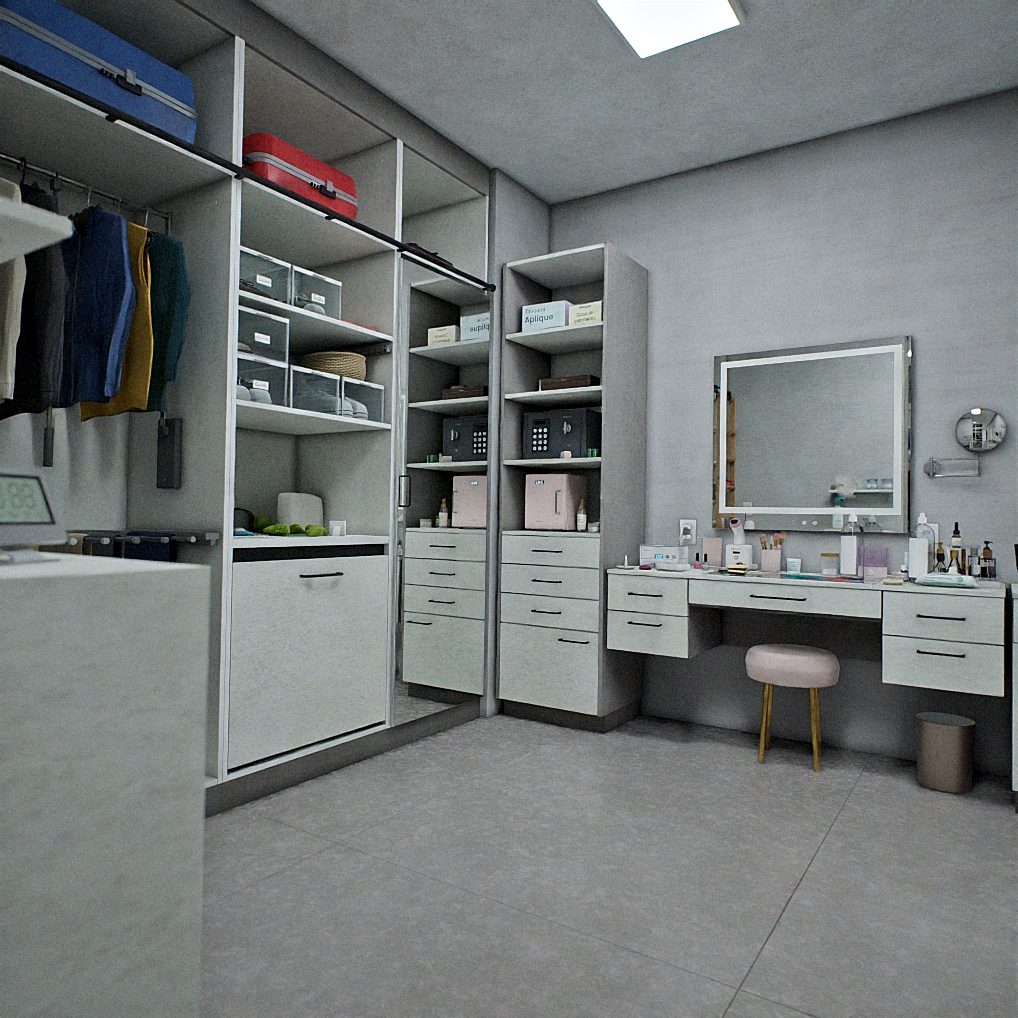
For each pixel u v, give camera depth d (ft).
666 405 12.321
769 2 8.228
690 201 12.182
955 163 10.117
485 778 9.238
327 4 8.379
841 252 10.888
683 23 8.436
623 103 10.278
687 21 8.401
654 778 9.338
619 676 11.596
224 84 8.265
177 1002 2.580
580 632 11.300
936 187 10.235
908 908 6.287
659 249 12.460
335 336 10.089
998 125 9.856
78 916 2.302
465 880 6.643
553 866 6.938
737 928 5.935
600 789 8.928
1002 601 8.367
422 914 6.066
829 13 8.390
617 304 11.497
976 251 9.957
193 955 2.631
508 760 9.935
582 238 13.276
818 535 10.963
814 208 11.111
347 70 9.571
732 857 7.184
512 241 12.620
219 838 7.415
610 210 12.983
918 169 10.362
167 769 2.547
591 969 5.364
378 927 5.864
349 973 5.270
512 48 9.111
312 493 11.129
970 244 9.997
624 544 11.735
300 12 8.520
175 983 2.574
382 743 10.148
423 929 5.846
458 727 11.446
